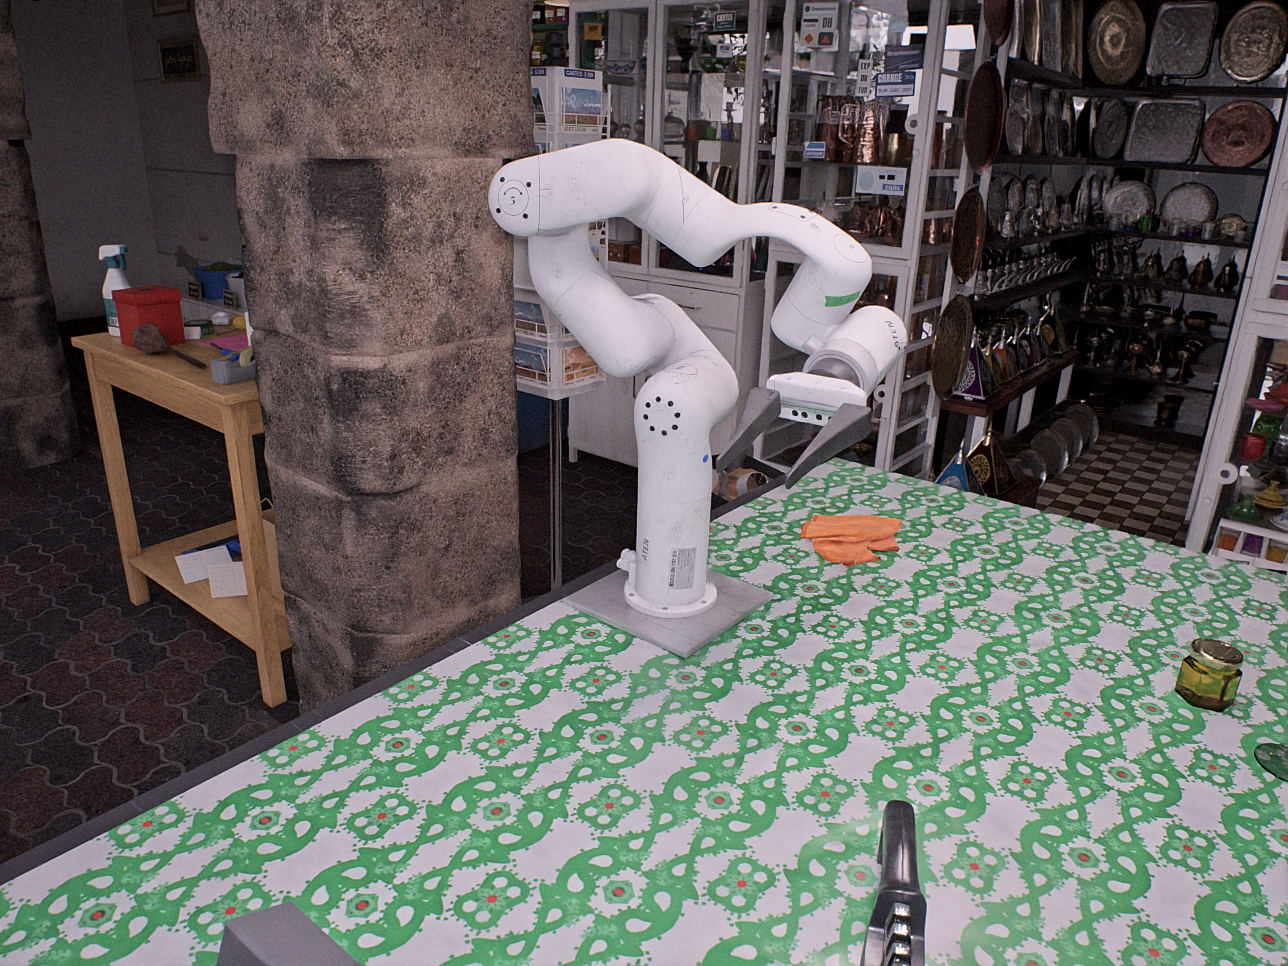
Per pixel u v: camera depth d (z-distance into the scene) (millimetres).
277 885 739
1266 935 712
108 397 2602
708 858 785
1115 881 768
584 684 1032
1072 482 4147
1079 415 4504
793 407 932
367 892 736
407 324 1753
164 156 6827
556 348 2352
